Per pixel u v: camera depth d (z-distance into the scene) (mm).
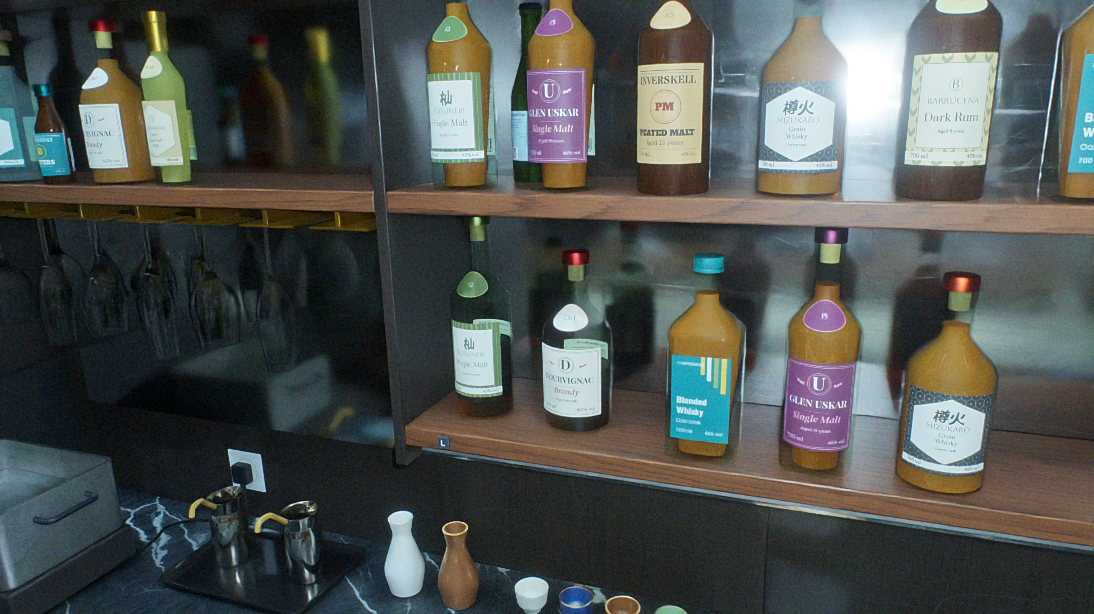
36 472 1412
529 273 1174
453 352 1068
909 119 766
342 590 1289
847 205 778
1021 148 904
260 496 1512
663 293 1107
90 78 1133
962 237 951
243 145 1303
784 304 1050
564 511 1268
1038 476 870
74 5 1347
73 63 1392
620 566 1257
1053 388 958
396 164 986
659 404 1106
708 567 1200
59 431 1620
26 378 1544
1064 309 931
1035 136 896
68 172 1200
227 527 1328
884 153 958
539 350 1203
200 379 1482
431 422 1062
